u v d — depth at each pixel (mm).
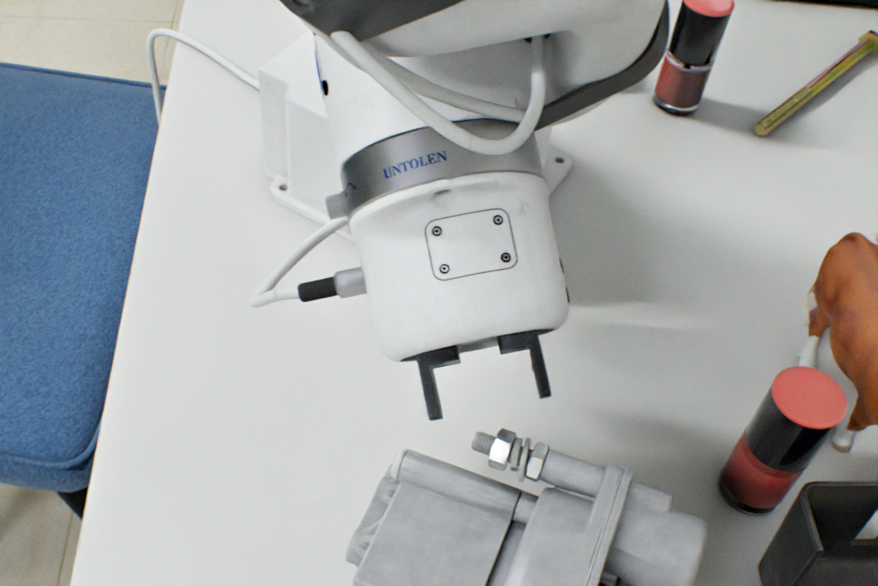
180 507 440
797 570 395
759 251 566
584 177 594
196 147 586
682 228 573
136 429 463
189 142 588
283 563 427
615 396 495
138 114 994
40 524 1211
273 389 483
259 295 395
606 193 587
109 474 448
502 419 482
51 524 1212
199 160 579
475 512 373
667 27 366
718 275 552
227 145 589
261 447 462
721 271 554
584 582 325
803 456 417
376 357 499
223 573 422
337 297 522
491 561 360
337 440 468
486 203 366
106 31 1828
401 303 370
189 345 496
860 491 399
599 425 484
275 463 458
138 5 1885
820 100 658
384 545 363
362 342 505
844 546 433
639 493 352
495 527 369
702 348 518
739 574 439
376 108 364
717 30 586
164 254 532
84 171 935
